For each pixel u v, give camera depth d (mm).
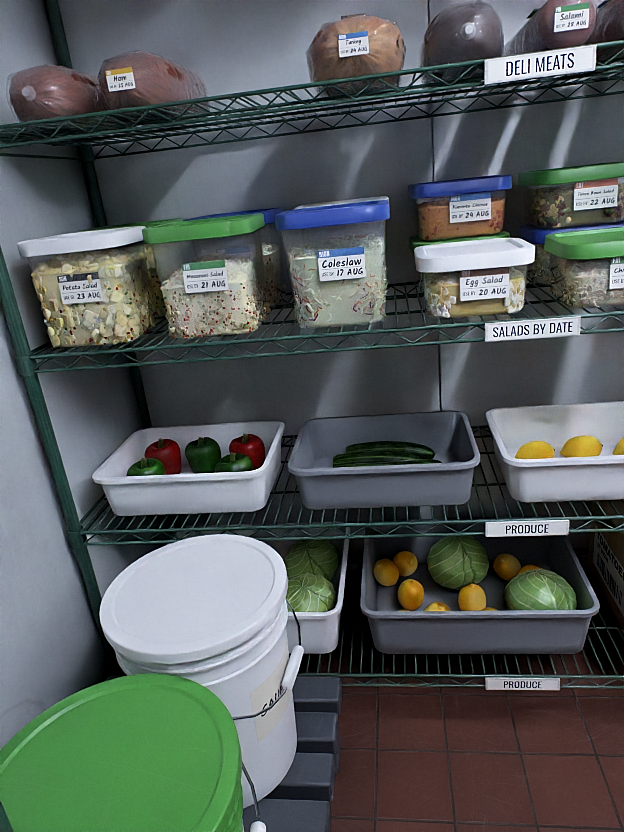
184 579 1020
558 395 1490
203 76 1313
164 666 878
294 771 1071
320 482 1181
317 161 1351
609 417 1325
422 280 1237
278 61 1286
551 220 1151
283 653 1008
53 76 998
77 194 1385
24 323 1160
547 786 1187
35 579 1150
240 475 1181
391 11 1229
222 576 1016
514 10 1205
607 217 1140
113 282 1061
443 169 1328
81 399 1352
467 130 1294
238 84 1311
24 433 1141
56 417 1250
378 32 928
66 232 1329
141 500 1248
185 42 1292
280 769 1045
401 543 1620
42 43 1276
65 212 1329
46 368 1225
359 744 1319
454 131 1298
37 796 668
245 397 1588
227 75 1307
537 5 1197
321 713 1182
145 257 1184
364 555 1476
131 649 870
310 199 1383
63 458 1267
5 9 1156
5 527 1072
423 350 1486
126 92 978
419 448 1352
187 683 796
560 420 1340
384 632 1305
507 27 1217
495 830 1119
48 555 1196
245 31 1272
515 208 1341
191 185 1402
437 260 968
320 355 1521
